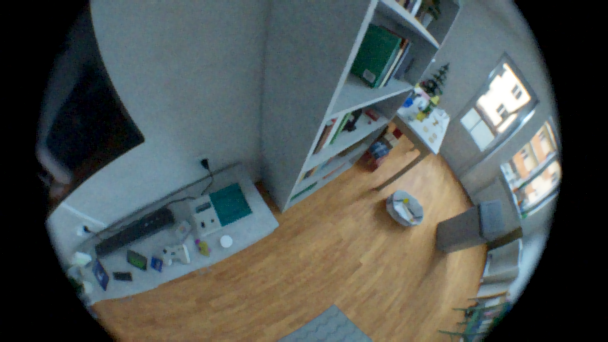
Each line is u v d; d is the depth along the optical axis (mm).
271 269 927
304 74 350
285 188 819
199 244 563
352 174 1506
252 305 738
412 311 738
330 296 858
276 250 1014
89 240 262
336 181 1430
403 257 1085
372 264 1036
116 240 359
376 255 1085
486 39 644
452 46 1174
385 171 1610
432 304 747
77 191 179
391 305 805
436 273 972
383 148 1544
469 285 783
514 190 769
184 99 401
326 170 1013
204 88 423
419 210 1294
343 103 430
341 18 204
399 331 614
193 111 456
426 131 936
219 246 591
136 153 379
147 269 398
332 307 800
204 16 252
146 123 349
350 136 795
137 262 385
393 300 834
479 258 1025
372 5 156
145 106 313
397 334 594
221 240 601
